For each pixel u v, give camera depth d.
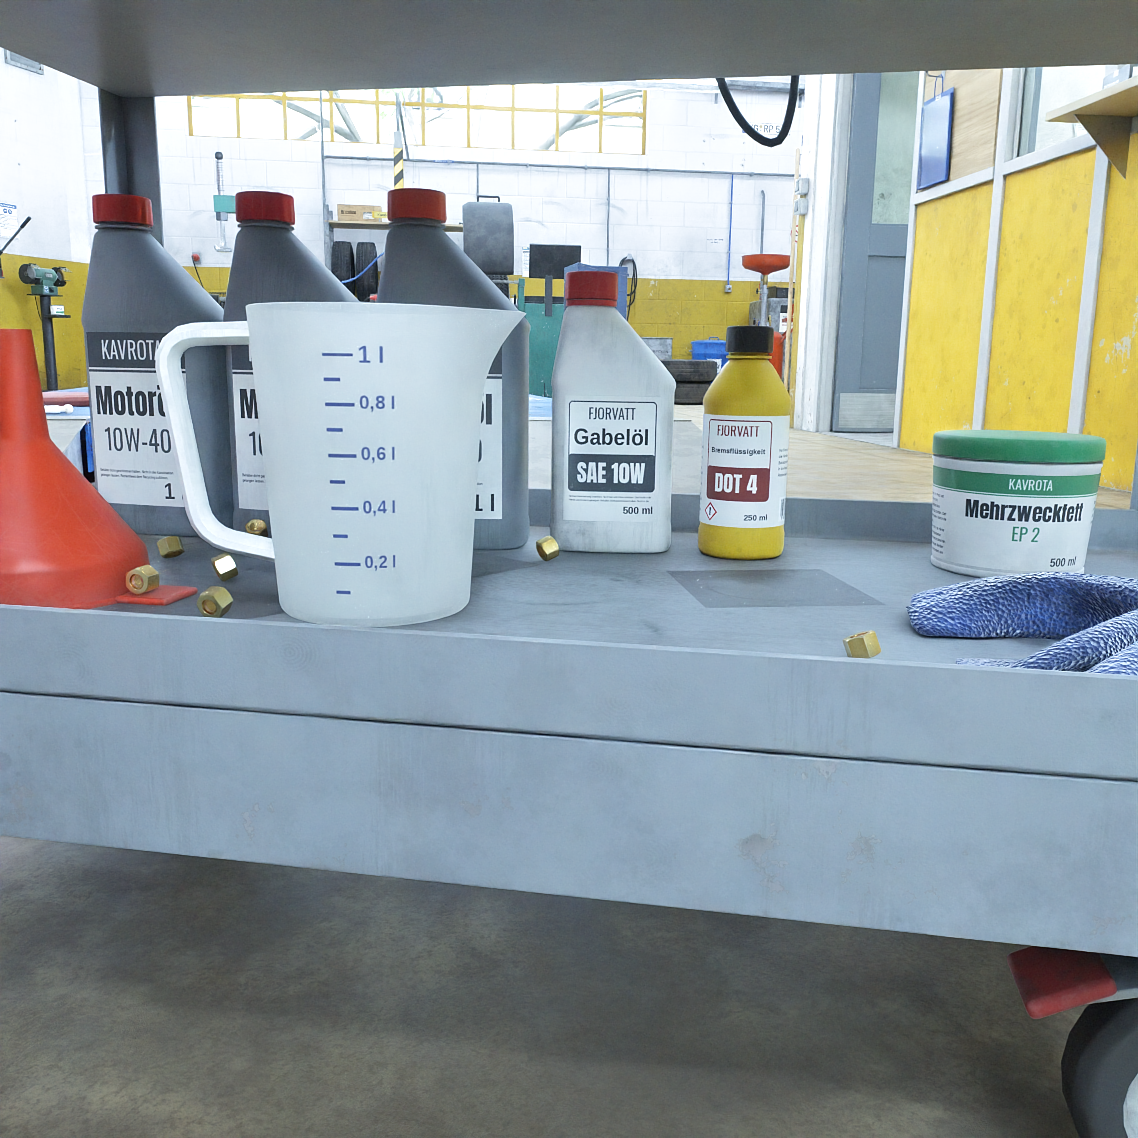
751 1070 0.489
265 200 0.698
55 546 0.521
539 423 2.757
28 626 0.403
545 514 0.812
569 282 0.684
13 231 9.371
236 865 0.680
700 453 2.600
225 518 0.752
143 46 0.676
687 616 0.529
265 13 0.608
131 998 0.537
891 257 5.067
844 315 5.088
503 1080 0.480
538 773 0.377
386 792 0.390
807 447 4.271
